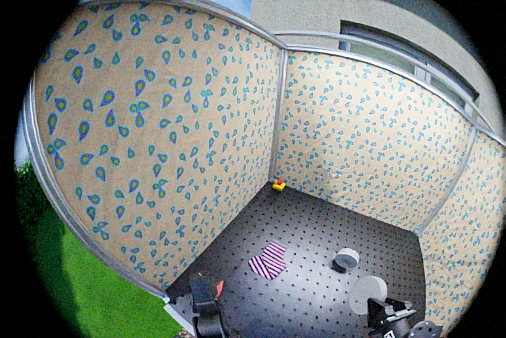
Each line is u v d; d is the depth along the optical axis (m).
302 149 0.884
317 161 0.869
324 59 0.575
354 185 0.806
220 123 0.470
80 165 0.131
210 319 0.172
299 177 0.986
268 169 1.040
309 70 0.643
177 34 0.207
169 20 0.168
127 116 0.203
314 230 0.751
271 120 0.821
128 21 0.096
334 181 0.867
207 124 0.420
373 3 0.273
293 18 0.564
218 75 0.378
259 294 0.471
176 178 0.378
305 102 0.741
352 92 0.590
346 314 0.353
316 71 0.628
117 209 0.226
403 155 0.567
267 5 0.564
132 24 0.108
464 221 0.208
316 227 0.768
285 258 0.611
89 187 0.156
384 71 0.446
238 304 0.419
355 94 0.587
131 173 0.248
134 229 0.275
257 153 0.800
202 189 0.495
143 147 0.261
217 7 0.219
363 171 0.740
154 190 0.318
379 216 0.787
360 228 0.750
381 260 0.545
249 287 0.486
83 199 0.143
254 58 0.483
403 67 0.495
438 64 0.252
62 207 0.083
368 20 0.368
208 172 0.498
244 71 0.469
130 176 0.248
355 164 0.751
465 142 0.250
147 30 0.144
